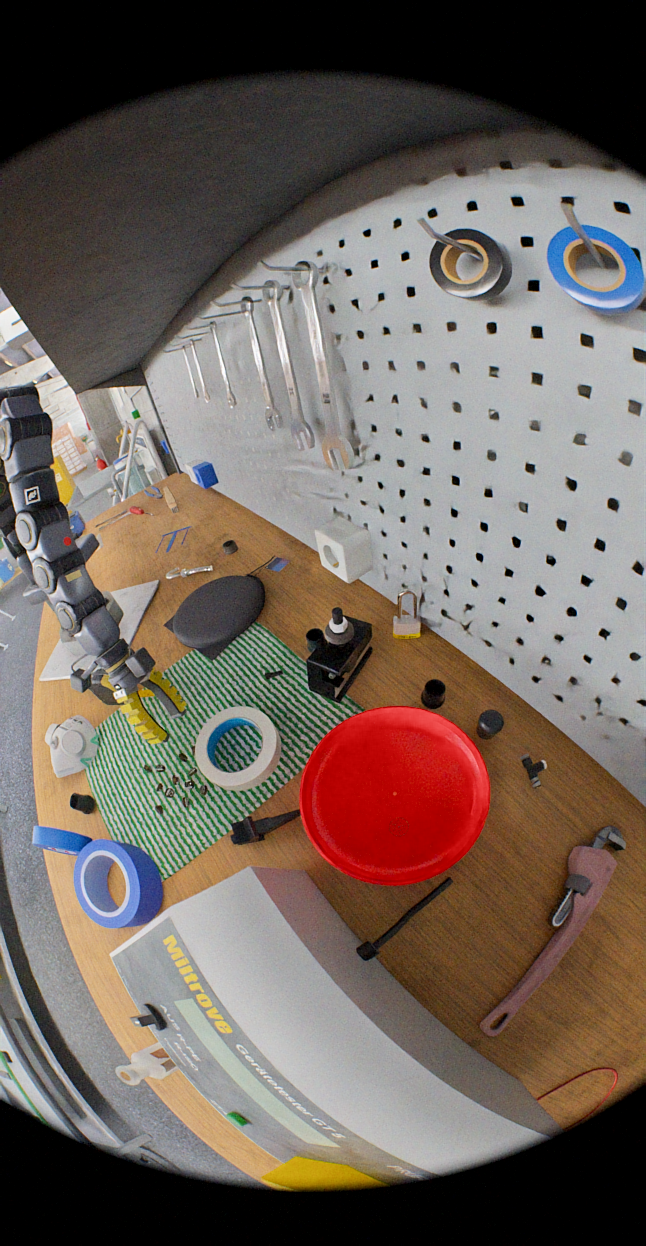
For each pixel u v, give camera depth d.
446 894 0.245
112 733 0.457
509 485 0.233
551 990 0.121
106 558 0.931
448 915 0.228
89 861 0.273
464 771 0.333
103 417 3.271
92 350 0.447
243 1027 0.089
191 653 0.547
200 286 0.334
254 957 0.127
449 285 0.122
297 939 0.134
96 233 0.080
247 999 0.105
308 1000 0.103
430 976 0.183
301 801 0.331
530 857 0.244
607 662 0.222
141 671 0.333
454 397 0.221
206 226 0.140
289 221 0.161
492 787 0.313
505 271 0.089
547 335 0.119
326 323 0.262
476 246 0.084
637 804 0.228
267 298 0.260
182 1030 0.106
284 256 0.212
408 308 0.184
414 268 0.146
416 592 0.425
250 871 0.169
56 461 2.870
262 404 0.482
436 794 0.324
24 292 0.104
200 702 0.472
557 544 0.222
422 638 0.480
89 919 0.250
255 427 0.555
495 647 0.361
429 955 0.201
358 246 0.155
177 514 1.025
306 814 0.326
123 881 0.294
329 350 0.290
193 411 0.788
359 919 0.246
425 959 0.199
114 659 0.331
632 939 0.115
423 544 0.379
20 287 0.092
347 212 0.123
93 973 0.189
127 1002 0.166
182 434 1.027
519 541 0.295
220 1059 0.079
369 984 0.139
